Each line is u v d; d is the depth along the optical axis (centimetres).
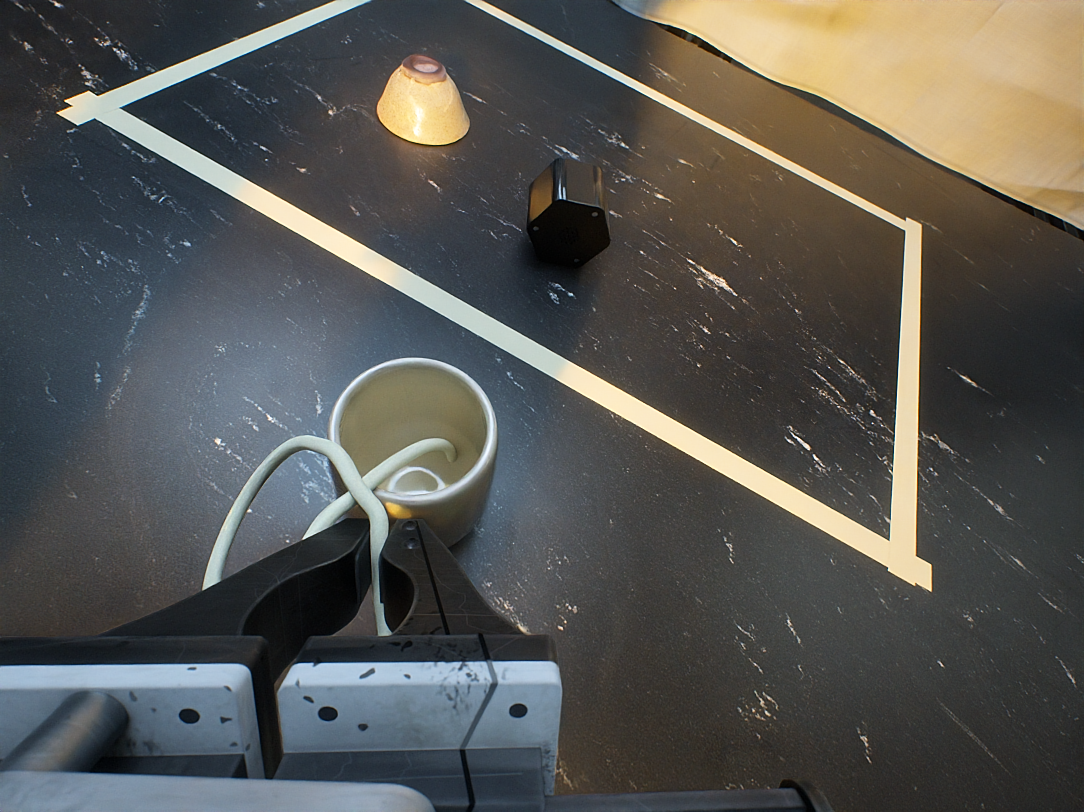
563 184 29.7
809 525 27.8
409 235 32.0
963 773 22.8
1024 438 35.8
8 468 20.2
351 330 27.3
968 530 30.2
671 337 32.8
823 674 23.6
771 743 21.6
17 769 5.5
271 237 29.3
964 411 35.8
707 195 42.5
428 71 35.3
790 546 26.8
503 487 24.7
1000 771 23.2
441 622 9.5
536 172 38.5
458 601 10.2
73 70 32.5
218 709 6.7
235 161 31.7
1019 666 26.3
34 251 25.3
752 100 54.2
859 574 26.9
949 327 40.8
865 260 43.0
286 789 5.5
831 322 37.5
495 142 39.3
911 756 22.6
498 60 45.9
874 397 34.4
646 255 36.5
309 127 35.1
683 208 40.7
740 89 54.9
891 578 27.2
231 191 30.4
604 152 42.2
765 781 20.8
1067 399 39.5
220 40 37.8
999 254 49.3
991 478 33.0
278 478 22.4
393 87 35.5
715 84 54.1
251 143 32.9
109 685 6.6
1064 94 48.7
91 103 31.4
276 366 25.2
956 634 26.4
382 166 34.8
